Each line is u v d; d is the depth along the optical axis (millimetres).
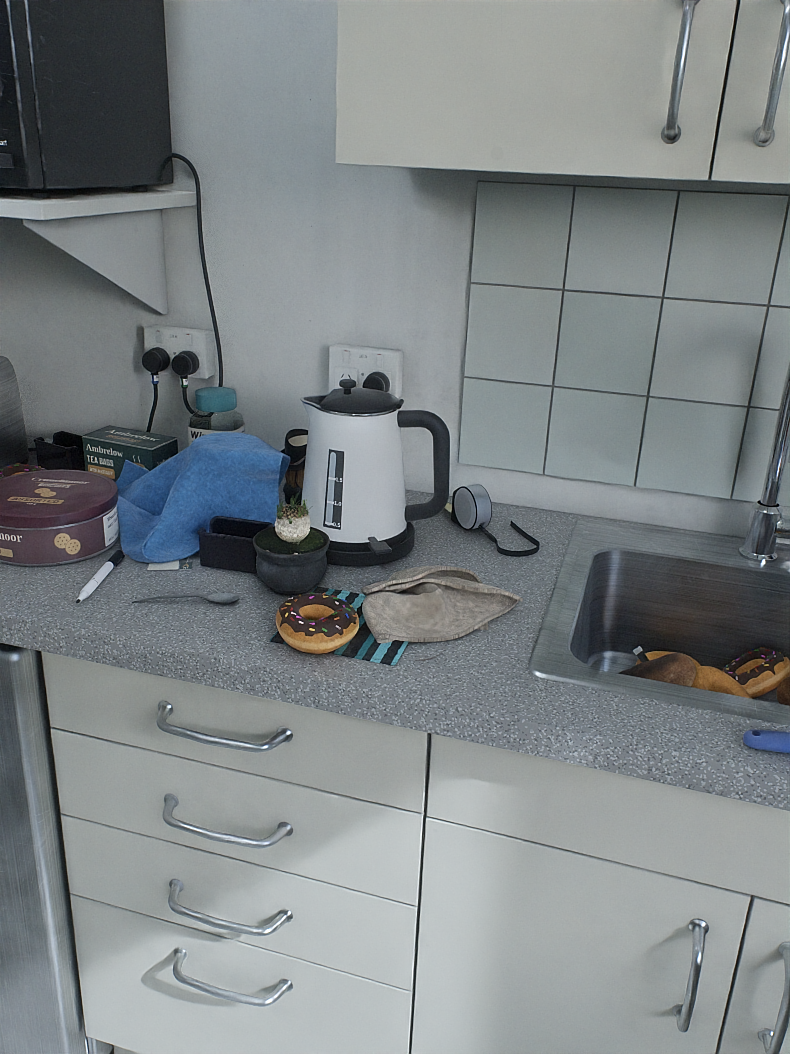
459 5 1004
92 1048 1477
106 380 1674
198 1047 1359
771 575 1316
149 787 1201
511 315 1407
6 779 1217
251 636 1089
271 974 1258
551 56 995
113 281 1422
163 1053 1388
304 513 1167
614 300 1355
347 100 1074
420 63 1036
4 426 1517
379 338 1492
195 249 1532
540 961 1109
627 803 995
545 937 1094
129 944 1324
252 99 1417
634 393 1394
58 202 1170
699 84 964
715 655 1374
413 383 1502
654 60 968
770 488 1312
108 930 1327
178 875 1244
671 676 1203
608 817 1008
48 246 1612
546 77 1004
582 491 1482
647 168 1006
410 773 1067
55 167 1192
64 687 1183
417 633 1099
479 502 1380
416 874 1119
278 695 1033
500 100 1025
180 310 1580
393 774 1075
